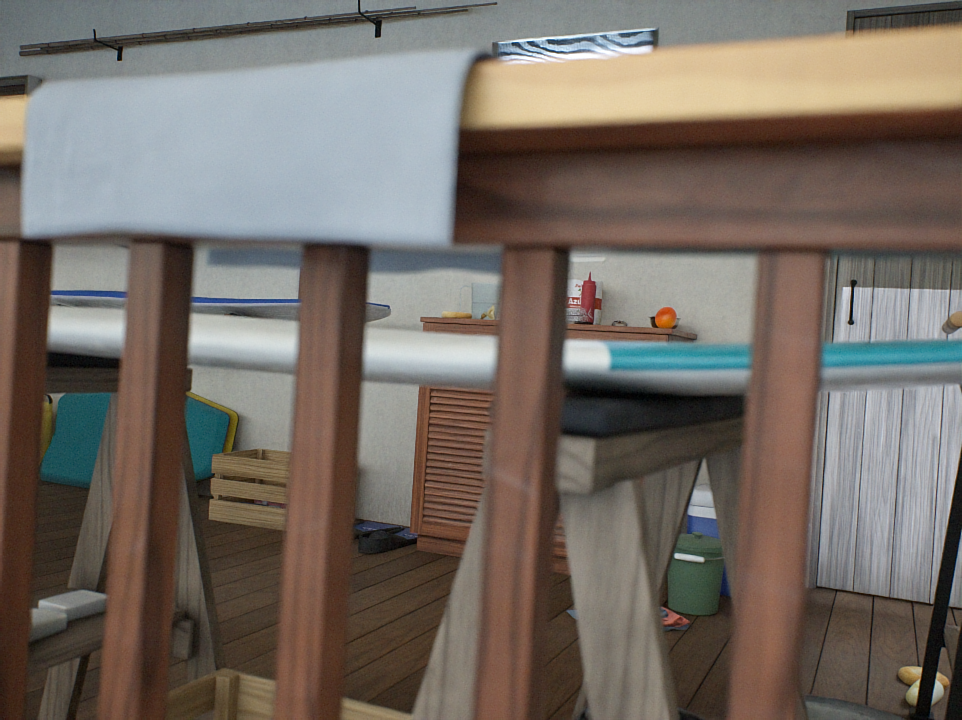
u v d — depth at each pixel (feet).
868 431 10.550
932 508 10.270
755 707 1.465
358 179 1.539
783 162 1.446
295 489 1.828
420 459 11.246
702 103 1.343
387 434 13.093
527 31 12.351
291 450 1.834
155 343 1.982
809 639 8.684
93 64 15.521
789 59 1.295
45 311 2.232
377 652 7.512
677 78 1.358
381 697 6.555
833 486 10.689
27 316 2.187
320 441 1.806
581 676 7.257
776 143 1.455
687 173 1.507
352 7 13.474
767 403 1.467
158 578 2.023
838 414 10.683
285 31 13.947
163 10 14.925
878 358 2.286
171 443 2.034
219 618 8.151
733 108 1.325
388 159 1.506
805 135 1.395
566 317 1.697
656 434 2.634
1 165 2.125
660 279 11.555
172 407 2.030
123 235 1.998
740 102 1.321
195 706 4.238
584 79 1.416
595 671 2.301
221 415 13.747
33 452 2.226
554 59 1.440
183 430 2.066
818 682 7.486
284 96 1.580
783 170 1.446
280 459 13.346
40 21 16.043
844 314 10.679
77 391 4.406
